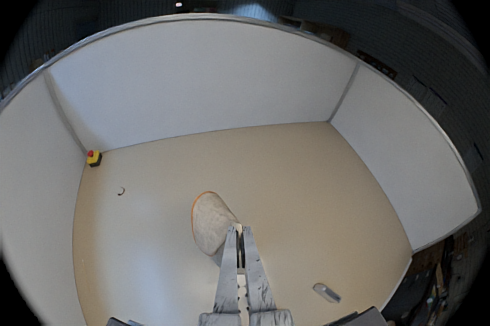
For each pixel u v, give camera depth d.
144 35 0.341
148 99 0.550
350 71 0.777
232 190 0.626
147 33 0.340
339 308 0.318
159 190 0.565
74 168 0.437
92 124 0.480
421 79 0.887
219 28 0.430
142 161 0.636
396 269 0.390
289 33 0.512
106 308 0.188
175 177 0.618
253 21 0.425
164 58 0.448
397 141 0.619
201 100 0.667
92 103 0.414
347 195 0.690
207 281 0.383
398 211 0.624
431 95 0.810
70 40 0.713
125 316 0.204
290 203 0.623
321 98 0.917
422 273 0.401
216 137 0.813
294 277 0.421
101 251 0.333
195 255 0.435
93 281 0.237
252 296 0.053
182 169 0.650
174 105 0.630
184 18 0.343
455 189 0.216
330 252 0.489
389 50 1.198
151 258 0.389
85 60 0.270
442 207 0.295
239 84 0.668
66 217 0.306
